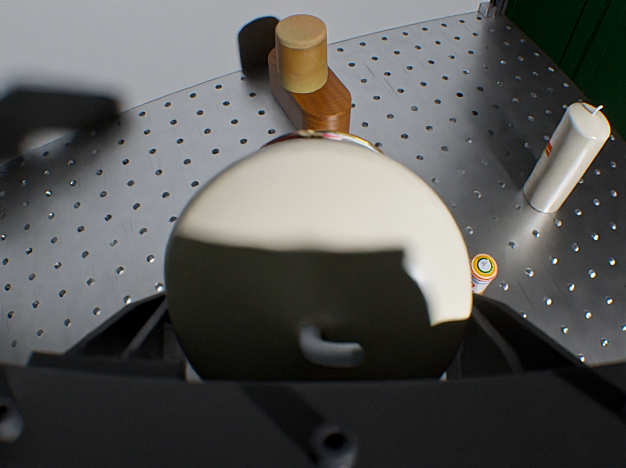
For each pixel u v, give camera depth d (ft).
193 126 2.636
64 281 2.174
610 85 4.805
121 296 2.134
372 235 0.293
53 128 2.560
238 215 0.299
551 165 2.050
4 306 2.106
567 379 0.167
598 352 1.931
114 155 2.554
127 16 2.197
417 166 2.462
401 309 0.299
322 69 2.309
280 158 0.302
